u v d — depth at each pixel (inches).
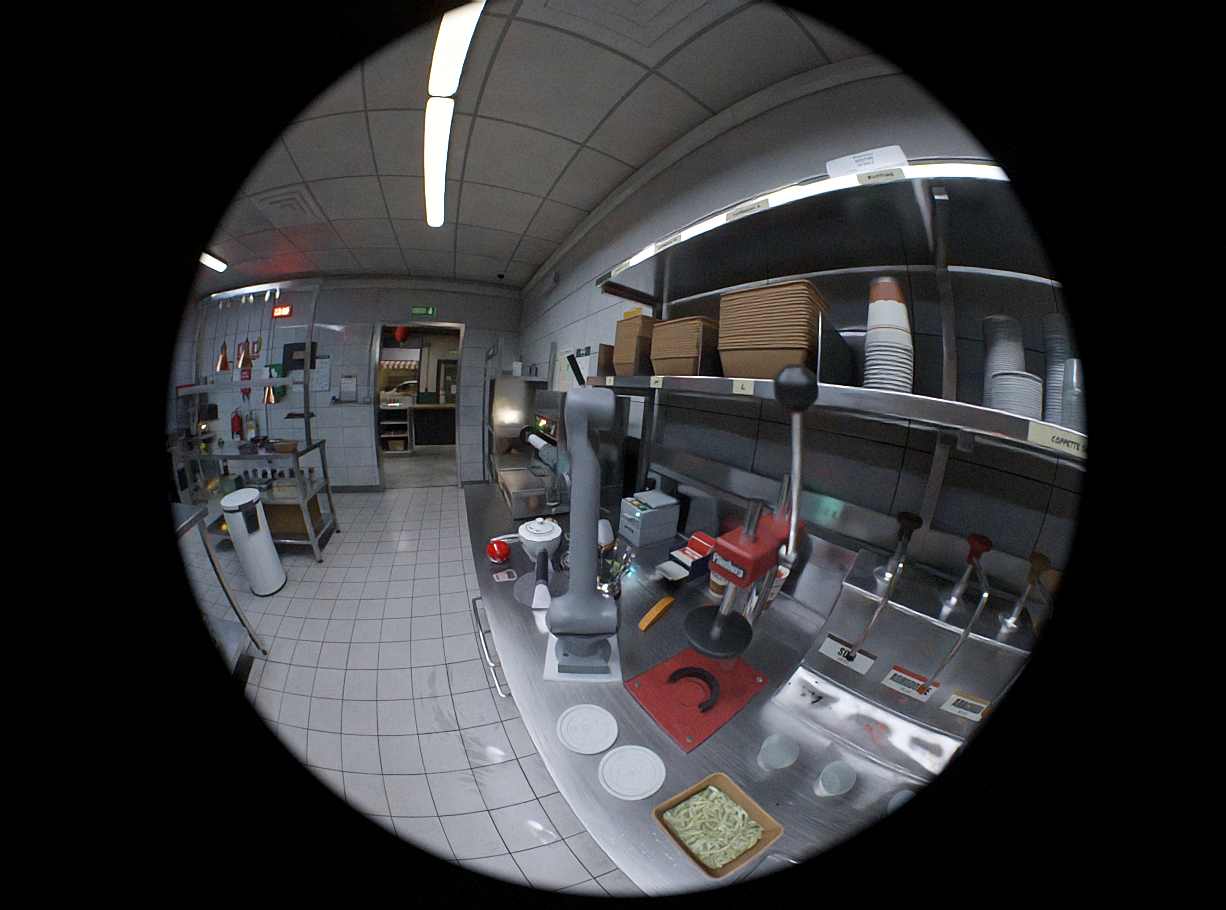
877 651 9.80
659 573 28.18
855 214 10.49
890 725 5.88
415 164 31.25
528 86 19.30
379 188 33.84
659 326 25.96
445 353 287.07
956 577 9.49
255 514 24.65
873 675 9.35
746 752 8.24
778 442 26.56
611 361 35.31
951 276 9.77
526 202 56.68
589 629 14.76
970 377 10.21
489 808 11.15
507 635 17.09
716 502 32.24
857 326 18.59
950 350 10.53
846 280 18.56
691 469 35.75
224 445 25.60
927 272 11.66
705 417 35.05
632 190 45.46
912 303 13.71
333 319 75.14
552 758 8.05
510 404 91.99
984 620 4.62
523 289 121.89
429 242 69.32
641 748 9.13
